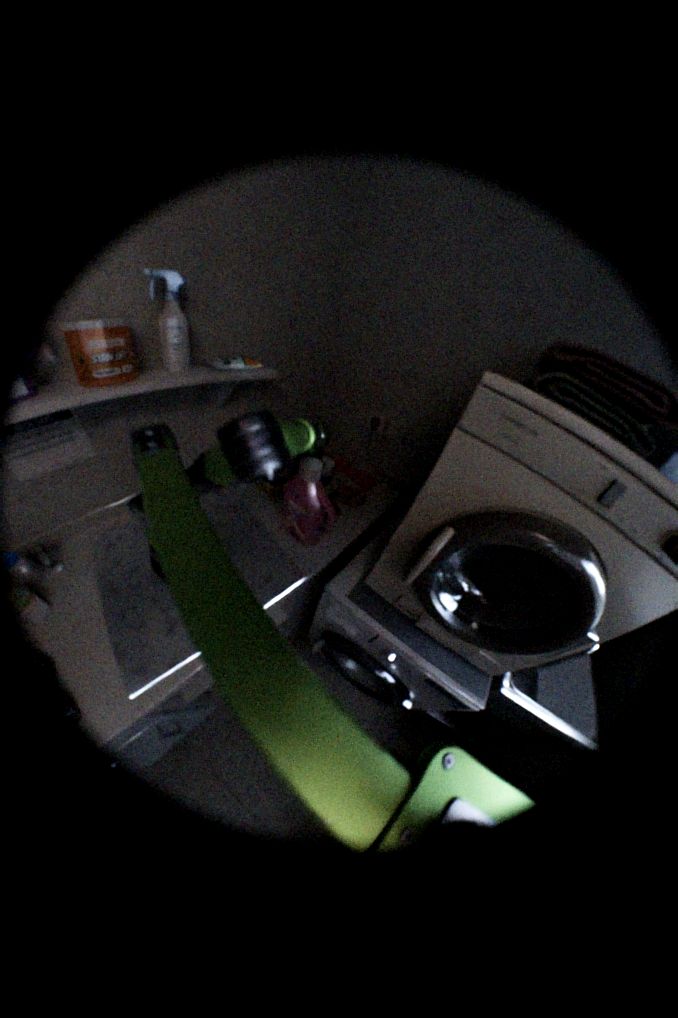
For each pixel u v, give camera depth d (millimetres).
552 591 345
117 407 405
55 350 236
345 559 1018
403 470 947
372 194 460
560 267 329
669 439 188
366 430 976
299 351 764
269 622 71
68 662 239
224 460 233
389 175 397
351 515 807
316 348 816
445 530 332
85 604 330
